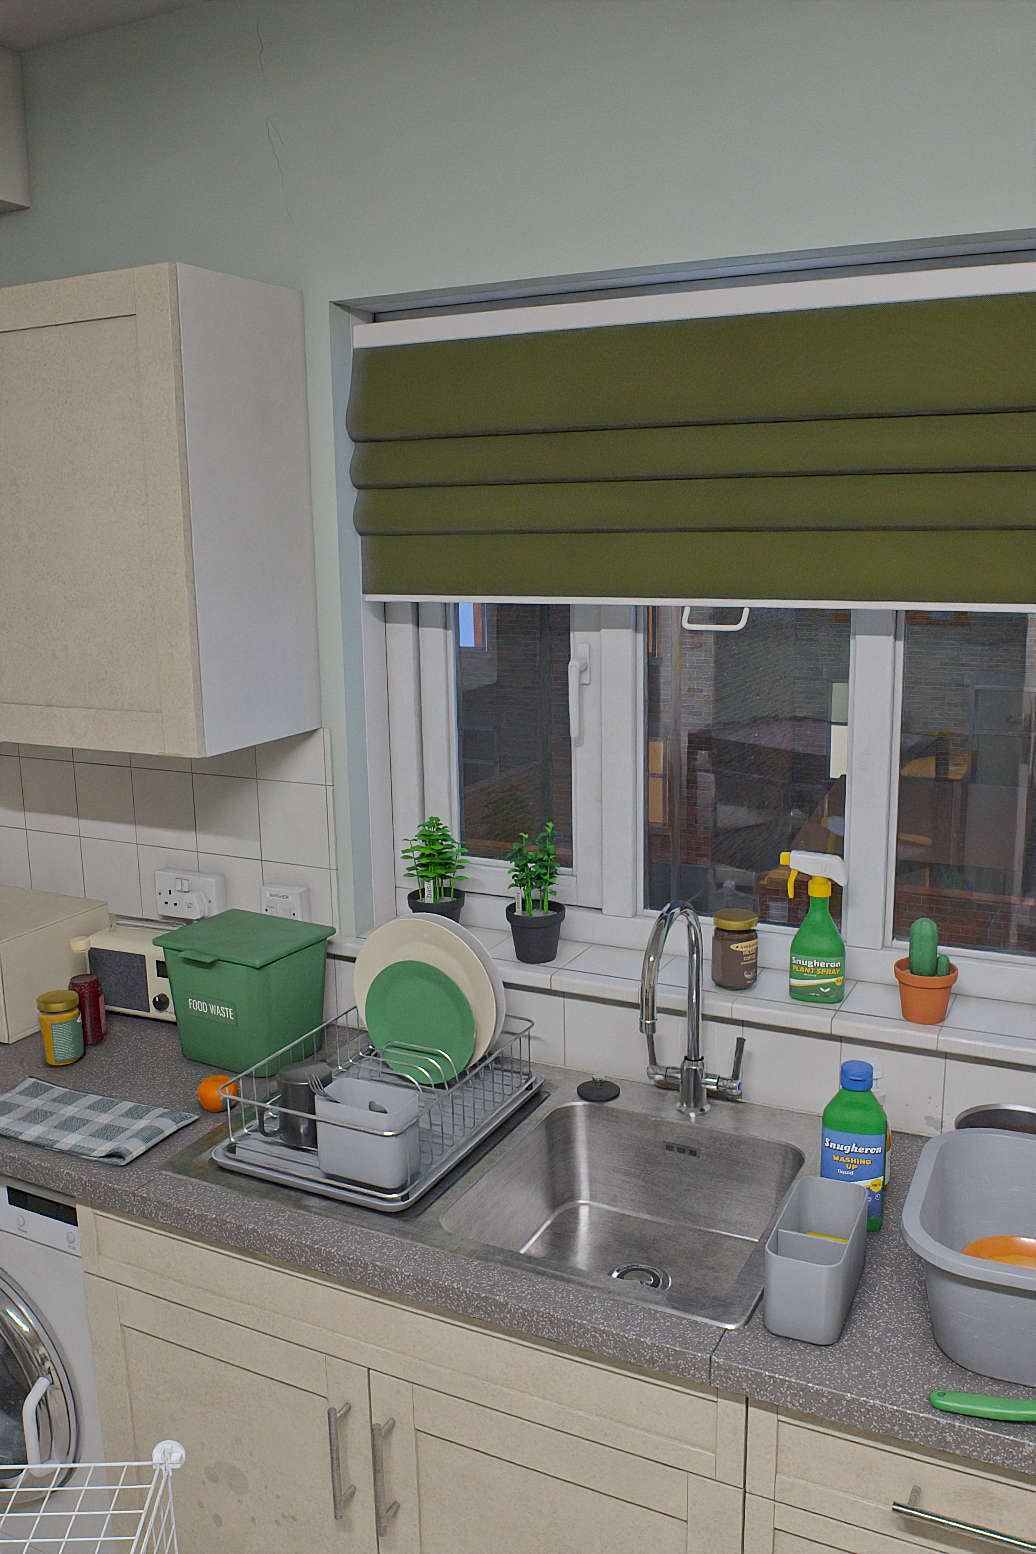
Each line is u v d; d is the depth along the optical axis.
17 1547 2.124
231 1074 2.101
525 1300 1.474
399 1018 2.017
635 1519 1.488
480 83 1.874
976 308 1.647
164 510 1.874
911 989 1.811
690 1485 1.437
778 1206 1.667
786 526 1.805
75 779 2.494
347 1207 1.680
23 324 1.936
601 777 2.151
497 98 1.867
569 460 1.919
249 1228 1.643
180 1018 2.140
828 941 1.890
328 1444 1.695
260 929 2.162
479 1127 1.864
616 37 1.772
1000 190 1.590
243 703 2.015
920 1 1.590
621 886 2.152
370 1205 1.678
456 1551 1.626
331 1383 1.662
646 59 1.759
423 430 2.021
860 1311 1.438
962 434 1.669
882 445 1.714
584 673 2.122
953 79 1.590
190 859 2.394
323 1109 1.706
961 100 1.590
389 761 2.316
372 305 2.094
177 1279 1.769
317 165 2.021
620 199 1.812
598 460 1.898
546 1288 1.497
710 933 2.094
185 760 2.356
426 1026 1.996
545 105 1.836
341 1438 1.673
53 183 2.270
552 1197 1.955
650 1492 1.464
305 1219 1.656
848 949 1.994
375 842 2.294
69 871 2.547
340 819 2.230
